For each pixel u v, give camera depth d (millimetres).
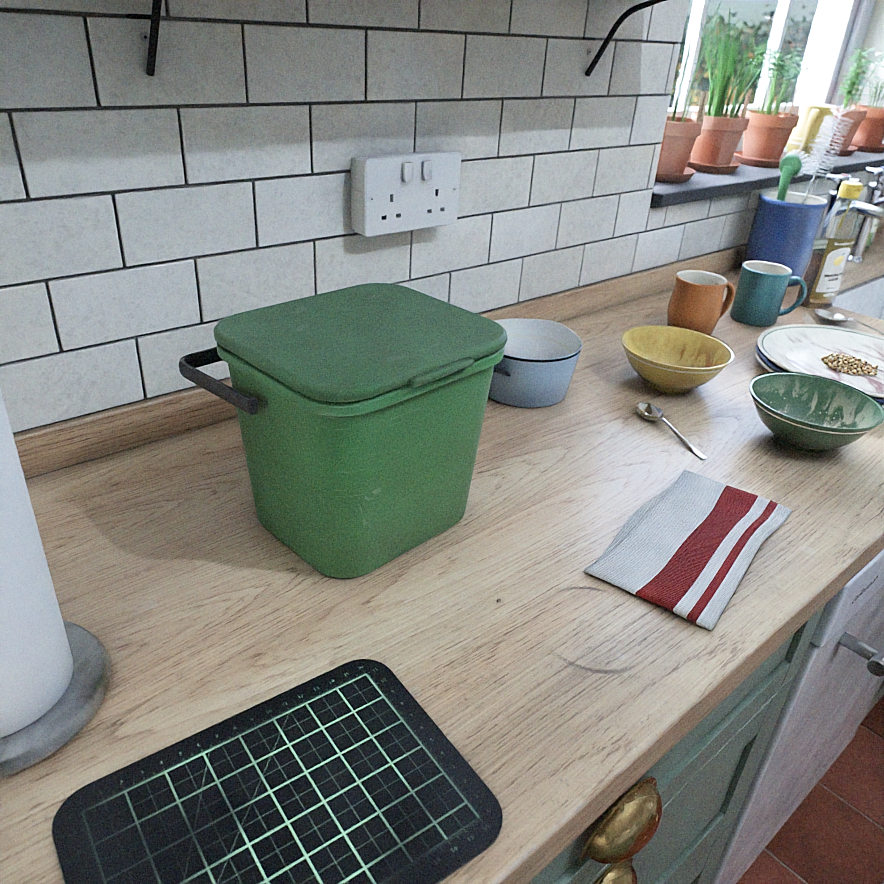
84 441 790
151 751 499
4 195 655
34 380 737
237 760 494
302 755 500
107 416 795
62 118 660
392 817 465
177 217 764
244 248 828
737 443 921
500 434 907
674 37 1162
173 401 840
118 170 708
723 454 895
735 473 858
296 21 762
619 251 1302
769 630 634
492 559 696
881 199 1639
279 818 460
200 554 679
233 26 723
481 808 474
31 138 650
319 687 551
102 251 729
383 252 958
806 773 1260
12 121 639
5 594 450
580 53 1044
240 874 429
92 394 781
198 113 735
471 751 513
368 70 838
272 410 608
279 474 645
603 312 1316
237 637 593
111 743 502
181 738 509
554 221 1155
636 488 818
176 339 818
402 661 580
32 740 487
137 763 488
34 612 475
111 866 429
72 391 766
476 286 1099
